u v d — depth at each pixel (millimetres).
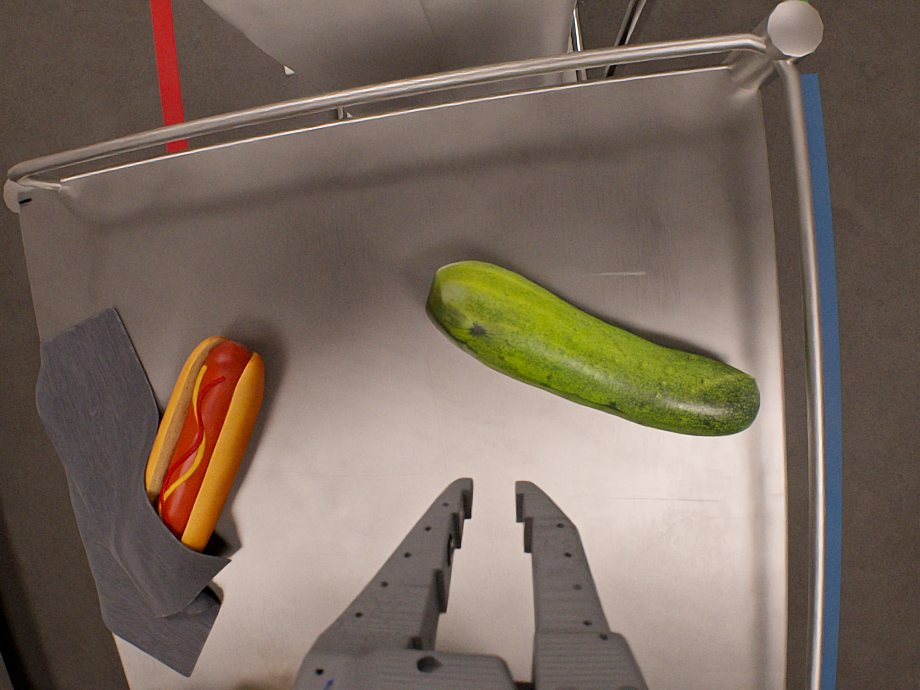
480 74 240
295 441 317
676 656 311
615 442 298
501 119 283
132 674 352
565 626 113
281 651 336
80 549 1331
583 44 968
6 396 1298
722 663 308
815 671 259
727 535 299
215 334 313
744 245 279
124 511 315
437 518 145
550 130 282
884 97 1018
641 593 308
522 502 156
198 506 295
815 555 252
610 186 282
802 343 1095
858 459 1112
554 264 290
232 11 524
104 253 314
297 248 302
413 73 766
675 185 279
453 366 302
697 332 287
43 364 326
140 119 1174
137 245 312
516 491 156
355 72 725
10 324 1271
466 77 241
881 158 1034
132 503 307
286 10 527
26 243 319
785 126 1047
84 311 320
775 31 219
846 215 1055
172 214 307
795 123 229
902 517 1116
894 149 1029
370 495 316
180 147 1172
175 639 342
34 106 1196
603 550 307
